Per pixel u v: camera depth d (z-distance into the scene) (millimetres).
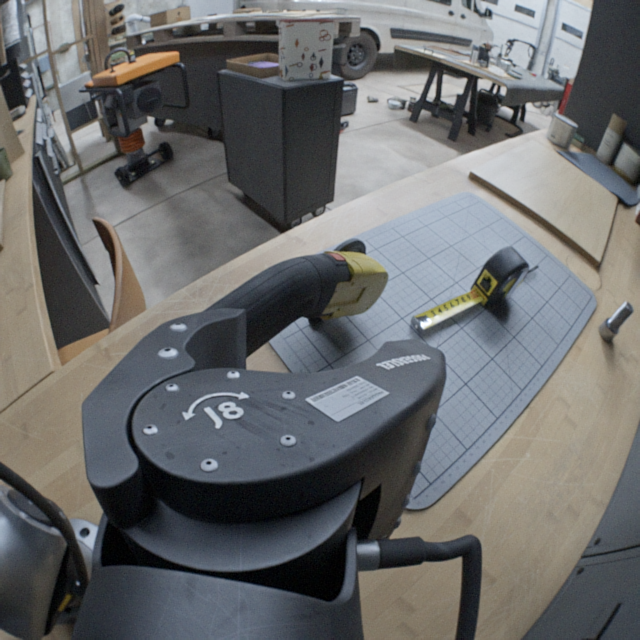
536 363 353
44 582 117
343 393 86
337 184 2211
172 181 2214
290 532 60
